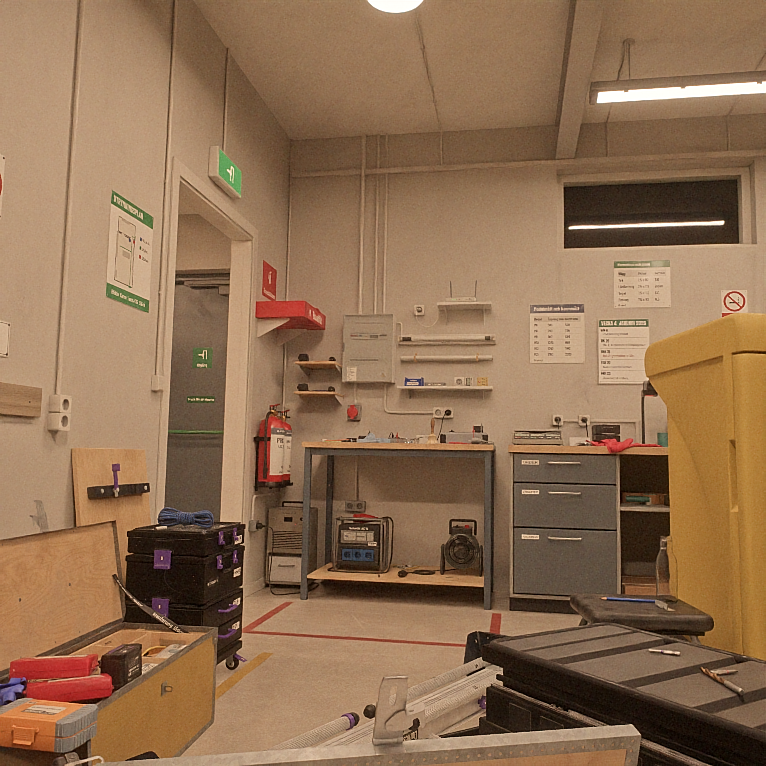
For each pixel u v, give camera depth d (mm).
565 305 4715
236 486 4254
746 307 4525
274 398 4811
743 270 4553
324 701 2495
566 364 4681
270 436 4412
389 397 4857
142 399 3105
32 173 2395
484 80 4290
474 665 2632
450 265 4874
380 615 3854
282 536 4571
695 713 971
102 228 2801
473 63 4107
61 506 2552
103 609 2254
